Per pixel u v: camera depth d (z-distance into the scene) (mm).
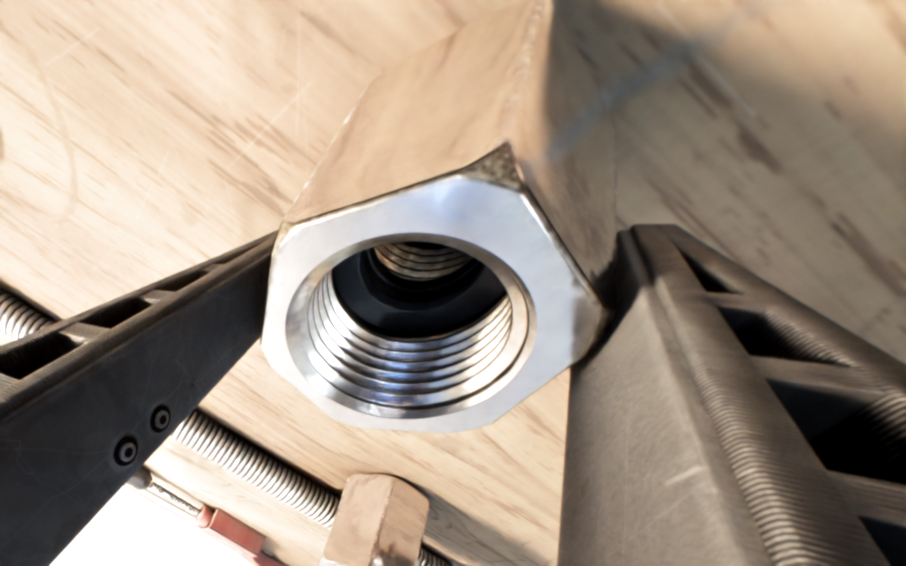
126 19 64
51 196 105
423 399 53
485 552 174
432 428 54
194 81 67
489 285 51
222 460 176
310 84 61
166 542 503
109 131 82
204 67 65
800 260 54
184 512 394
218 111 70
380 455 143
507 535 153
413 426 55
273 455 185
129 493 504
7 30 74
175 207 91
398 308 60
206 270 51
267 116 67
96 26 67
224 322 50
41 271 138
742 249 55
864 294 54
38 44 73
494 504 138
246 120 69
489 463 120
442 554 197
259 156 73
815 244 52
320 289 54
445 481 139
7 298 155
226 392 154
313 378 57
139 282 120
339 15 53
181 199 88
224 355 53
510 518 141
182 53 65
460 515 155
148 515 505
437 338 59
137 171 87
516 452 111
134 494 506
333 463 165
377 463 149
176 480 304
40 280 143
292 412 145
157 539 500
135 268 115
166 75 68
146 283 119
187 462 253
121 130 81
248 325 56
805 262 54
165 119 75
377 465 150
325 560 145
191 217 91
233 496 273
